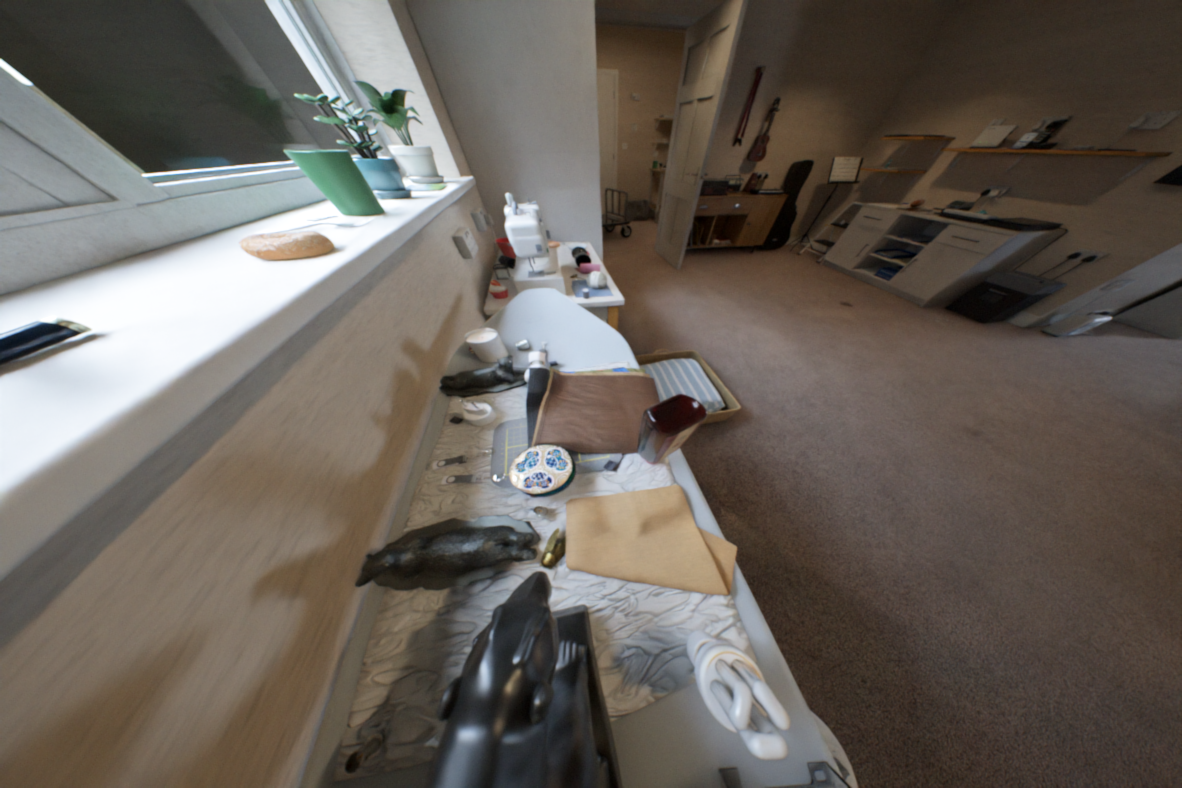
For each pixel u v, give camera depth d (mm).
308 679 238
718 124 2578
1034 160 1986
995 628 810
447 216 826
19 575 132
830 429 1371
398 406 428
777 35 2156
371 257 373
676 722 199
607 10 1904
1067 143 1851
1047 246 2007
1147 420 1446
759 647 230
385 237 417
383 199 655
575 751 133
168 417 161
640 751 190
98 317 220
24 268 259
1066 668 750
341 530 295
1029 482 1167
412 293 538
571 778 122
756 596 860
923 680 729
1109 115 1700
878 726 670
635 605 249
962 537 999
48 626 136
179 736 167
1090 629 812
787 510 1064
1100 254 1803
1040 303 2087
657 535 291
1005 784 612
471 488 330
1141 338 2079
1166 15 1500
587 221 1538
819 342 1975
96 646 147
